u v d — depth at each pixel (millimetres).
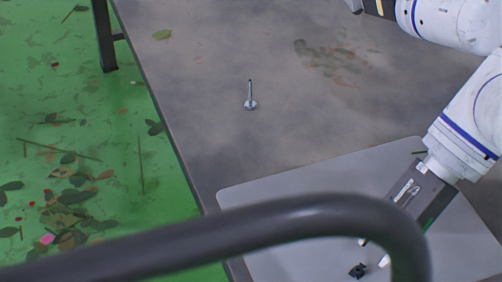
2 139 2399
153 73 1641
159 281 2064
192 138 1517
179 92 1603
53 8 2828
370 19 1769
